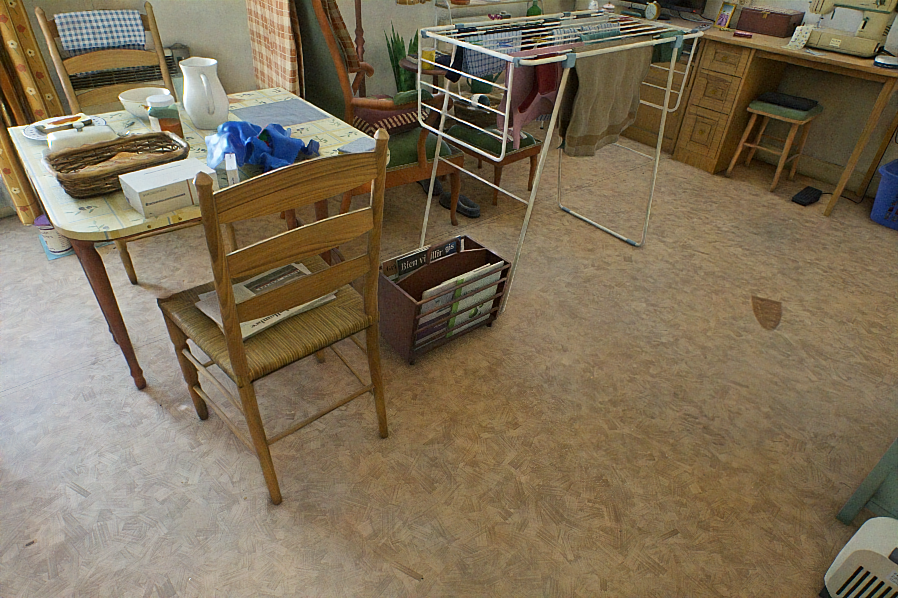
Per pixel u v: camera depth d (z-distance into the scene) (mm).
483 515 1468
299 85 2088
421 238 2425
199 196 922
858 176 3234
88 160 1294
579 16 2286
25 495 1463
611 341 2070
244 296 1438
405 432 1683
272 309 1163
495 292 1999
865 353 2070
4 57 2222
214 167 1323
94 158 1304
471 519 1457
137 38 2189
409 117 2465
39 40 2428
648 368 1957
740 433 1731
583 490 1542
